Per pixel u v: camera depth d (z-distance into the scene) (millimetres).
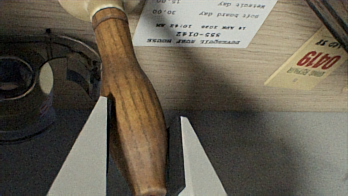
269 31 374
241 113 486
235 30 357
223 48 379
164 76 394
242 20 349
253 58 403
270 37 382
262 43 386
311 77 451
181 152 172
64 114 401
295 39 393
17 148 366
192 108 453
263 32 373
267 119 497
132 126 171
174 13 324
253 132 477
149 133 172
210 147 444
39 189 354
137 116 173
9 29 303
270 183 448
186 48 367
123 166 171
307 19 373
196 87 421
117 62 191
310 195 459
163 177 170
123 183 385
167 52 366
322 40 398
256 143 470
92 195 138
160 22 328
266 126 490
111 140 174
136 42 341
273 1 338
